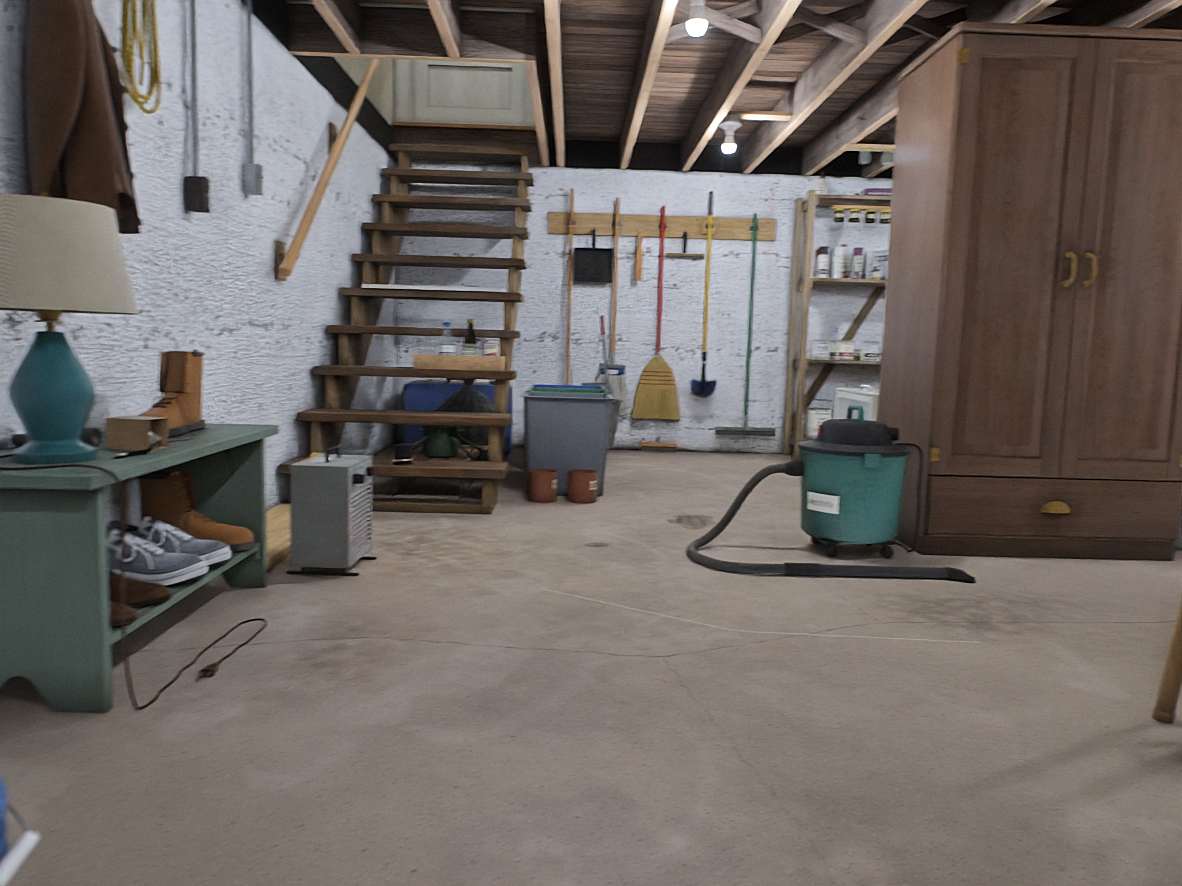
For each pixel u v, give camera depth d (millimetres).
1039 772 1497
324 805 1325
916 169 3231
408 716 1647
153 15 2309
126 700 1681
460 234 4919
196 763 1443
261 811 1303
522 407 5933
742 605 2424
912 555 3088
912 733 1636
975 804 1384
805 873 1188
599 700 1747
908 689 1851
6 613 1598
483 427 4979
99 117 1861
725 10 3381
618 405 5435
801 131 5449
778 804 1366
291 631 2102
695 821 1310
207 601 2319
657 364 5848
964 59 2887
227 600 2333
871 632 2222
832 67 3808
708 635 2162
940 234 3003
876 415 3674
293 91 3656
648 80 3843
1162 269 2979
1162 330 3003
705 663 1969
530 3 3524
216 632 2080
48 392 1622
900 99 3410
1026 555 3104
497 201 5040
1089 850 1263
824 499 2982
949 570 2755
